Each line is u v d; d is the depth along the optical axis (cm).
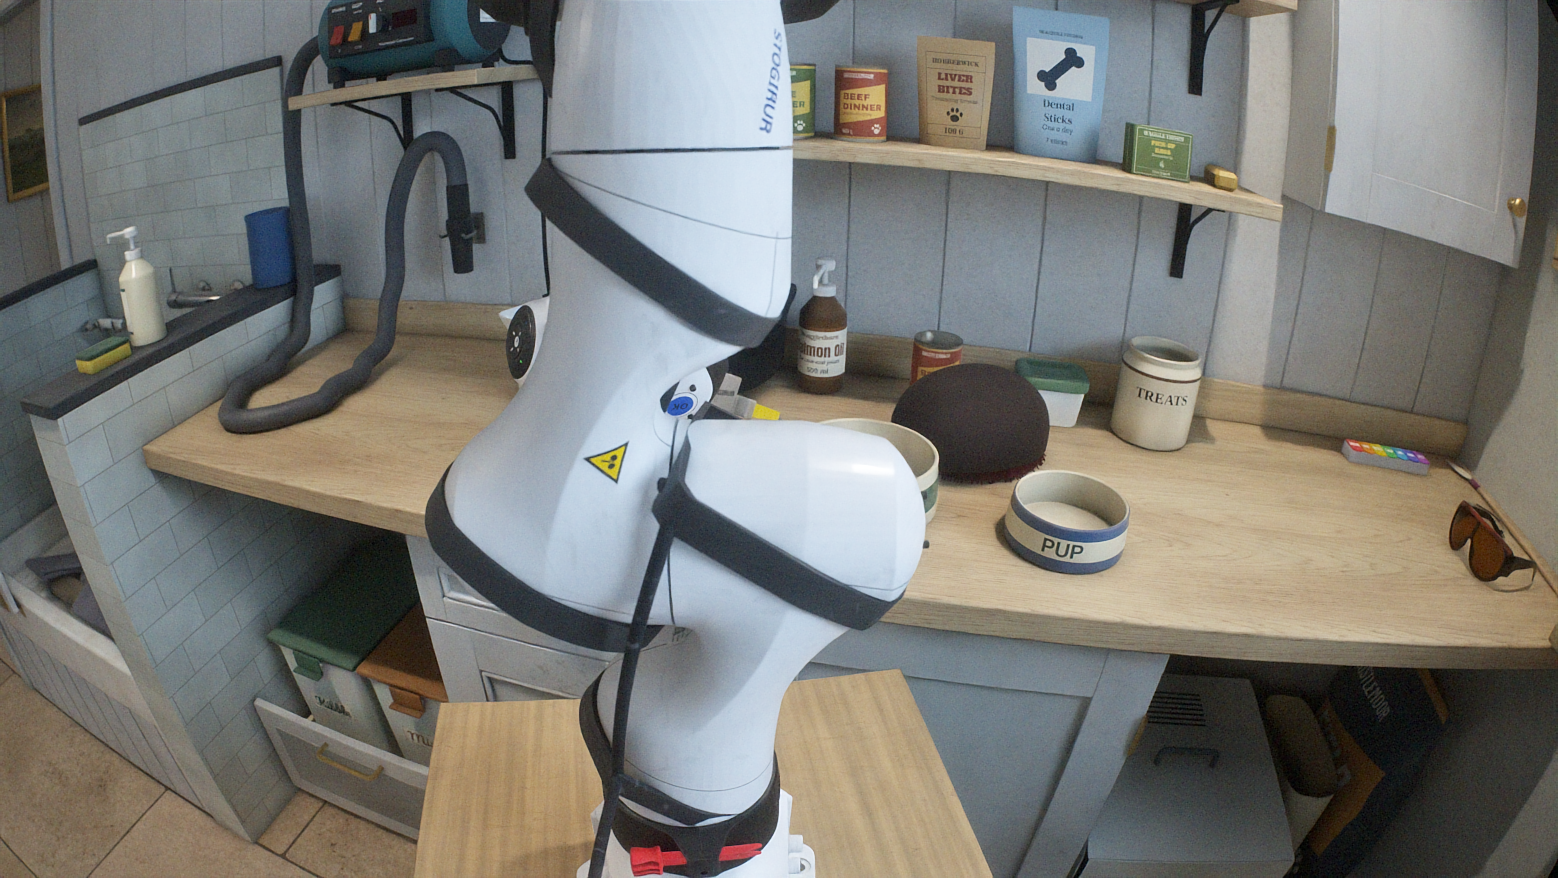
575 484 36.5
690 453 39.3
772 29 31.5
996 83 110.7
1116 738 85.9
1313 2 82.0
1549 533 75.9
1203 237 110.9
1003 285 124.2
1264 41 94.0
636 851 45.5
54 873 112.6
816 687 78.1
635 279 32.6
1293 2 74.7
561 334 35.7
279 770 147.3
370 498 97.7
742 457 39.1
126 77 151.4
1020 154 104.6
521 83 130.1
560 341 35.8
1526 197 72.8
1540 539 78.3
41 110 228.6
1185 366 104.7
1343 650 69.6
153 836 131.7
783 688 44.0
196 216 161.4
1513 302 89.2
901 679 78.9
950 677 88.1
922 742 70.8
